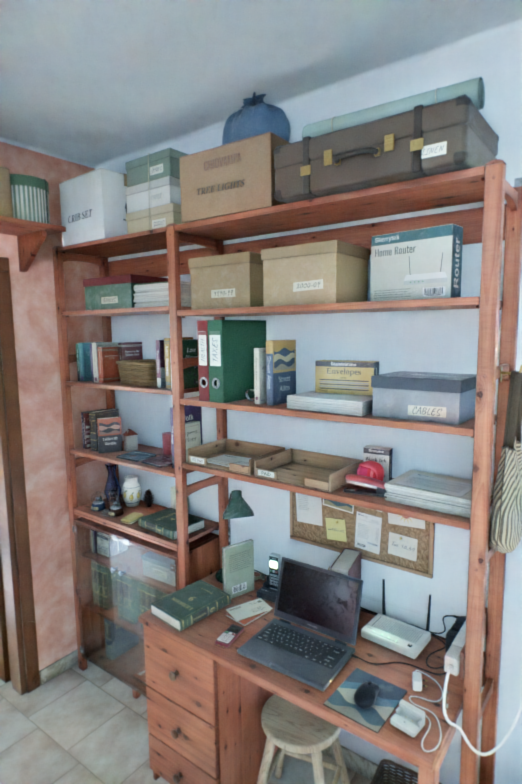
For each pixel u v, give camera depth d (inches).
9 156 92.49
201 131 88.32
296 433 83.32
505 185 53.29
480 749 70.45
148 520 92.53
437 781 52.71
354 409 63.97
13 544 97.97
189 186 74.45
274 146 66.54
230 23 57.94
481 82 53.08
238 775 75.75
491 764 67.86
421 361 69.49
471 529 55.64
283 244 80.17
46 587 104.22
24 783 81.70
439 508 59.27
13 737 91.02
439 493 59.29
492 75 60.54
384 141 54.59
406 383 59.94
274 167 63.81
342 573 70.86
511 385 56.37
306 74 69.70
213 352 76.15
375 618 73.61
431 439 69.83
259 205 67.89
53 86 72.28
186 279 94.50
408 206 64.15
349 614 68.60
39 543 102.32
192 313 77.57
